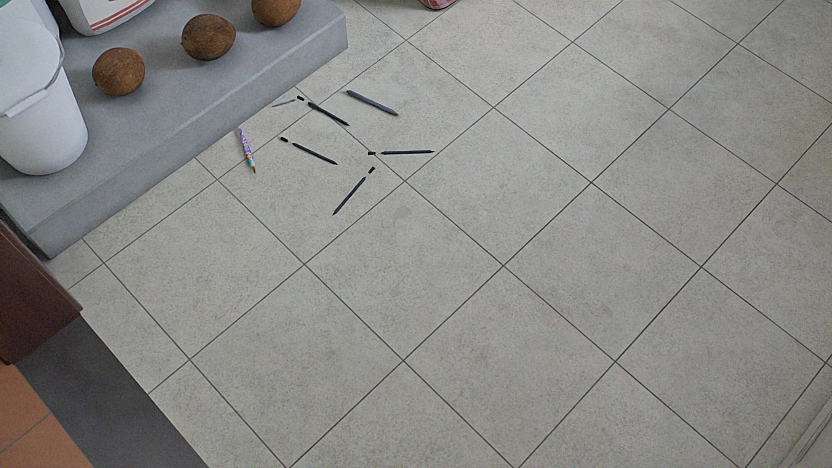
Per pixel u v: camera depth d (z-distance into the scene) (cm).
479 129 176.2
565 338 151.2
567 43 189.6
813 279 158.4
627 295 156.0
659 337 151.6
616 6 196.1
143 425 141.4
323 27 175.1
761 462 139.9
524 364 148.4
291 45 172.1
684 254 160.9
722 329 152.6
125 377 145.9
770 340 151.6
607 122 177.7
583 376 147.4
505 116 178.1
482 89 182.0
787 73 185.9
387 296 155.1
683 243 162.2
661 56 188.0
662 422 143.2
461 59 186.5
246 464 138.3
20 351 145.3
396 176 169.4
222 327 151.2
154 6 177.4
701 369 148.4
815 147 175.1
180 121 161.2
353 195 166.8
